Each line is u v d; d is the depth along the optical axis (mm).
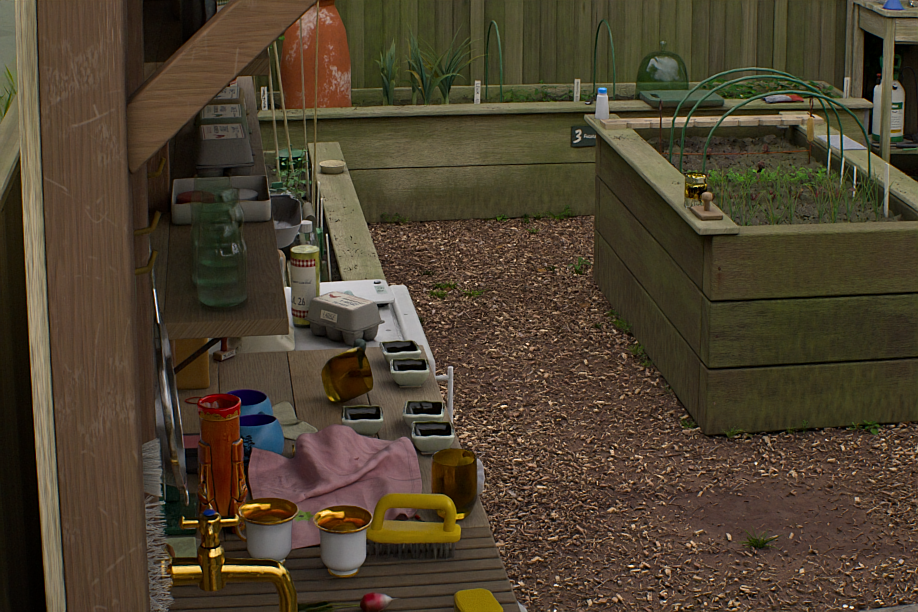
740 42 9486
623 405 6277
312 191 6966
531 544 5191
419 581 2712
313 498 2990
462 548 2830
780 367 5975
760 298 5908
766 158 7197
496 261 8036
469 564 2768
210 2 2292
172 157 3294
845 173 6848
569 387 6475
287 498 2971
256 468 3093
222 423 2820
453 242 8271
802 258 5896
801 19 9508
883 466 5752
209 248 2477
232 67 1483
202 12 2294
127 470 1530
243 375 3588
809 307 5939
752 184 6718
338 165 7322
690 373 6154
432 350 6861
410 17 9211
